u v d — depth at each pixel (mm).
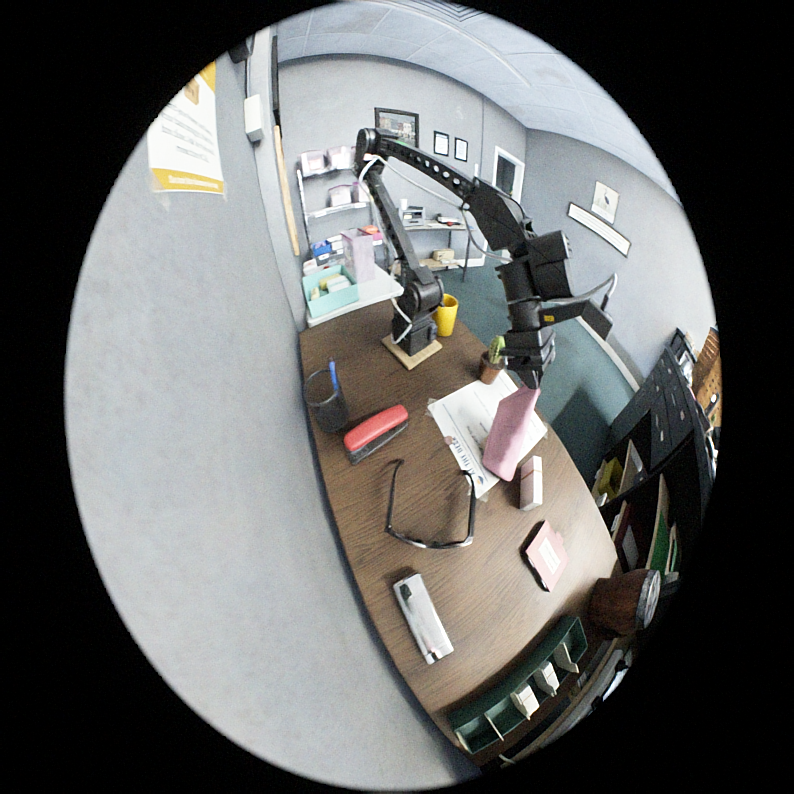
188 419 79
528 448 373
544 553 228
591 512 249
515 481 336
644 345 975
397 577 259
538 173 1586
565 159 941
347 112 859
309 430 491
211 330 128
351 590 267
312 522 262
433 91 789
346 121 940
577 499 280
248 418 179
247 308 239
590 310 123
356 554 282
